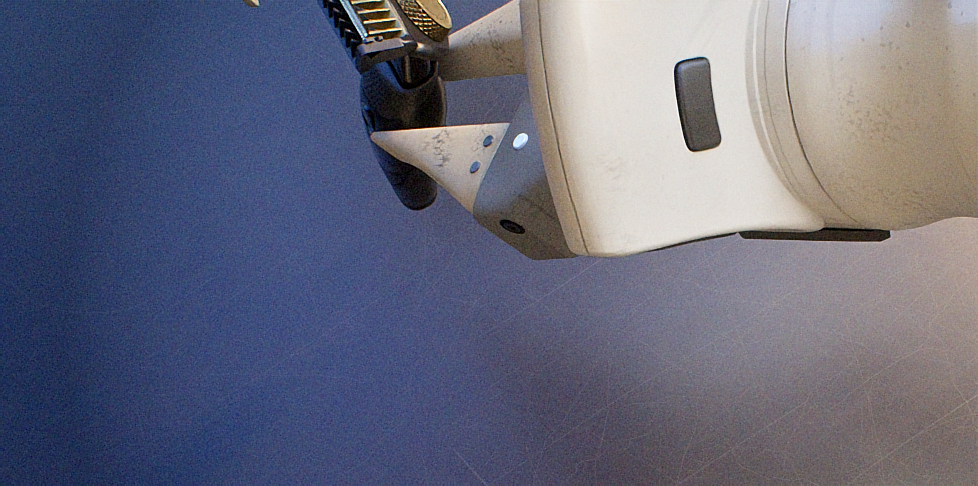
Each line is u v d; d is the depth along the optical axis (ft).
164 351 1.964
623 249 0.838
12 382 1.935
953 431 1.976
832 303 2.045
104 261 2.013
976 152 0.760
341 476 1.906
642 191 0.834
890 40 0.784
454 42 1.387
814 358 2.009
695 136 0.842
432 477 1.912
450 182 1.216
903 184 0.848
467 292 2.022
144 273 2.009
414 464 1.918
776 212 0.901
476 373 1.974
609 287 2.037
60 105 2.110
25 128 2.091
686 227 0.861
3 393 1.928
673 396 1.975
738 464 1.941
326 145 2.105
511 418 1.951
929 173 0.818
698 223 0.865
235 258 2.025
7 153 2.073
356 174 2.089
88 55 2.146
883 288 2.058
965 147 0.763
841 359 2.011
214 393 1.943
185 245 2.029
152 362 1.957
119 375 1.947
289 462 1.910
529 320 2.010
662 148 0.835
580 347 1.998
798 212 0.912
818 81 0.823
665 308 2.028
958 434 1.974
